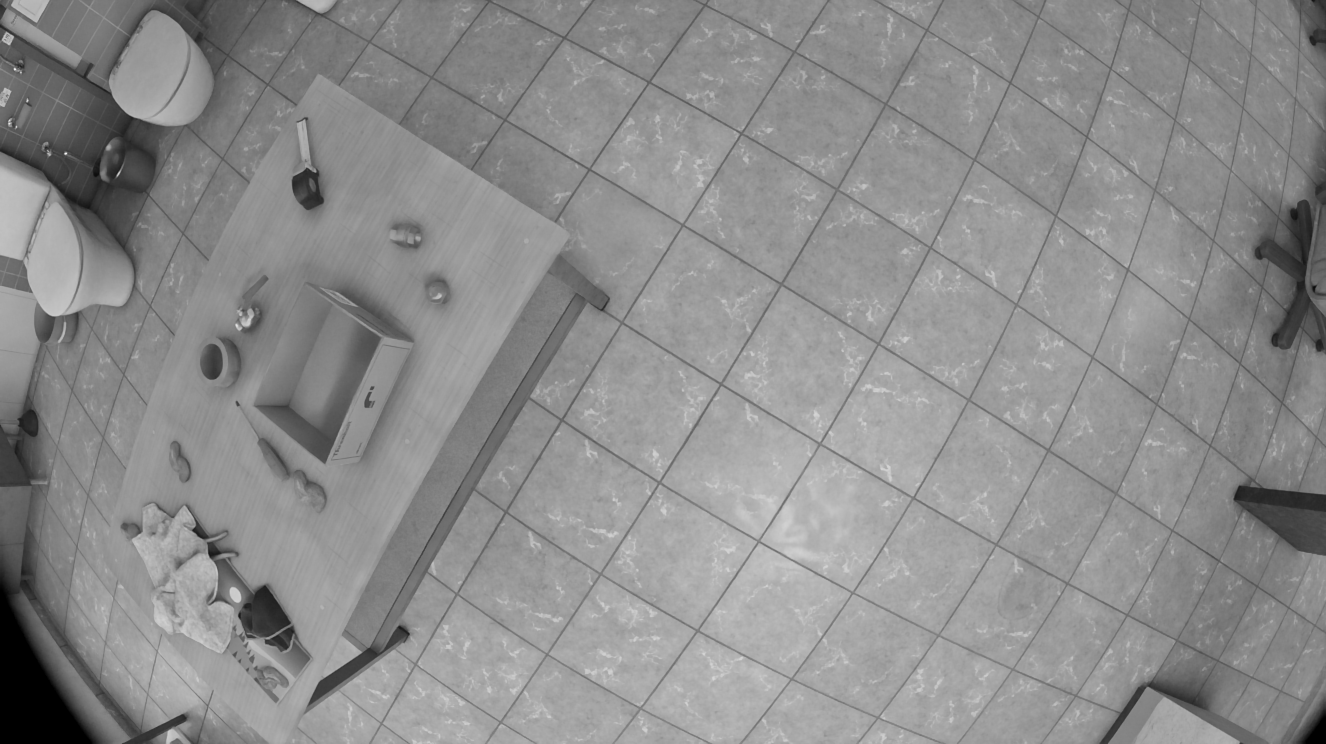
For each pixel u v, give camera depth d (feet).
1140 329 6.597
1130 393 6.491
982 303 6.693
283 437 3.903
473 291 4.024
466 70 7.216
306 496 3.789
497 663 6.216
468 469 5.778
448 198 4.118
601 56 7.194
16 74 4.759
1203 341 6.545
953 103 7.031
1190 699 5.788
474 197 4.114
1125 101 7.017
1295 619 5.828
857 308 6.717
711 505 6.457
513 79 7.179
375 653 5.486
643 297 6.781
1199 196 6.816
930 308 6.699
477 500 6.500
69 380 6.770
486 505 6.491
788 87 7.087
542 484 6.518
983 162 6.922
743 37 7.190
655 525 6.436
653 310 6.760
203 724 5.971
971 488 6.406
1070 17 7.197
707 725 6.074
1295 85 7.055
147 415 3.936
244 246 4.113
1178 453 6.356
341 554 3.779
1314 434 6.267
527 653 6.235
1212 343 6.536
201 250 6.993
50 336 6.588
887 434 6.520
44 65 4.890
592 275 6.826
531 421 6.616
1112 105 7.010
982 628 6.155
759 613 6.270
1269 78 7.070
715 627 6.257
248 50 7.410
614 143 7.031
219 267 4.096
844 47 7.151
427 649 6.240
